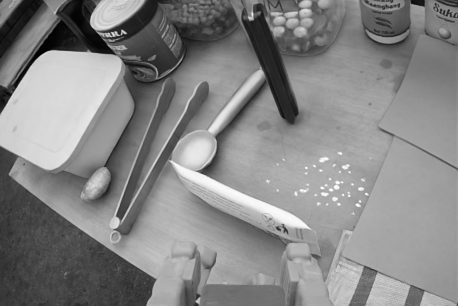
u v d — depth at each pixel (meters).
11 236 1.555
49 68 0.518
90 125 0.426
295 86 0.443
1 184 1.746
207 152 0.439
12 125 0.491
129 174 0.445
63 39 2.138
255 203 0.330
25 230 1.535
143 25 0.448
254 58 0.484
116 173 0.479
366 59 0.425
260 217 0.332
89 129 0.426
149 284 1.217
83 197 0.445
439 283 0.290
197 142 0.445
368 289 0.314
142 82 0.539
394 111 0.382
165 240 0.412
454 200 0.319
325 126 0.406
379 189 0.353
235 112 0.438
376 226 0.338
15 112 0.503
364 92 0.407
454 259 0.294
